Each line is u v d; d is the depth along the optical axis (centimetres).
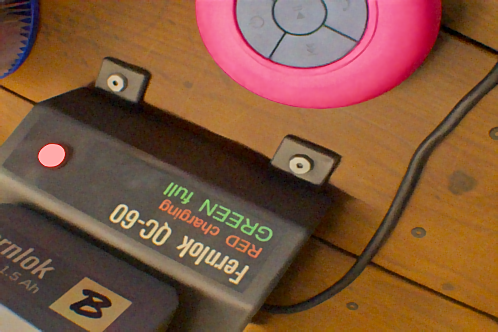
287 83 17.8
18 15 26.4
